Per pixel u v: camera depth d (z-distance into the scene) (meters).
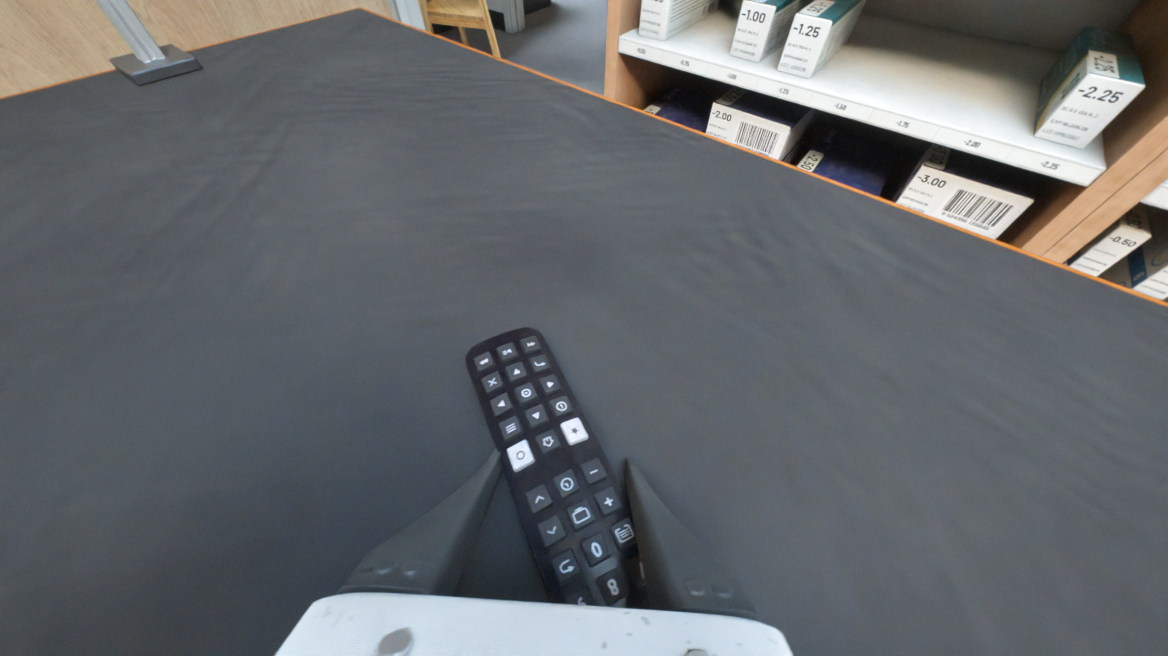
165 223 0.287
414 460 0.189
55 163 0.330
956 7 0.558
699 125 0.606
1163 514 0.181
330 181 0.323
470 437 0.196
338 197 0.310
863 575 0.164
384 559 0.097
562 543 0.152
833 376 0.222
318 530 0.170
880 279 0.269
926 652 0.150
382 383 0.213
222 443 0.192
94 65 0.805
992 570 0.167
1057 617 0.157
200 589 0.157
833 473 0.189
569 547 0.151
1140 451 0.199
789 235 0.294
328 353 0.224
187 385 0.210
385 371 0.218
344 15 0.564
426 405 0.206
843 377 0.222
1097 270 0.419
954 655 0.149
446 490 0.181
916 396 0.215
